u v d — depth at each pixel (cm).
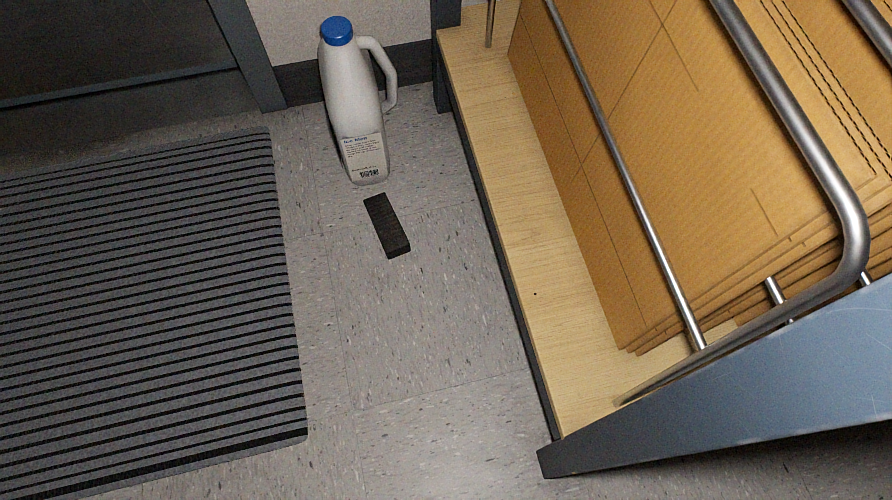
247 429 79.2
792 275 49.0
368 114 81.5
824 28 41.1
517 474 77.9
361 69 79.5
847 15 39.2
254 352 83.9
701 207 45.7
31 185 95.7
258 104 101.1
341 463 78.3
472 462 78.5
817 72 34.2
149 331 85.1
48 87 100.7
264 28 88.0
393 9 90.7
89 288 88.0
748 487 77.5
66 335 84.7
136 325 85.5
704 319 61.0
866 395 18.0
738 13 29.8
